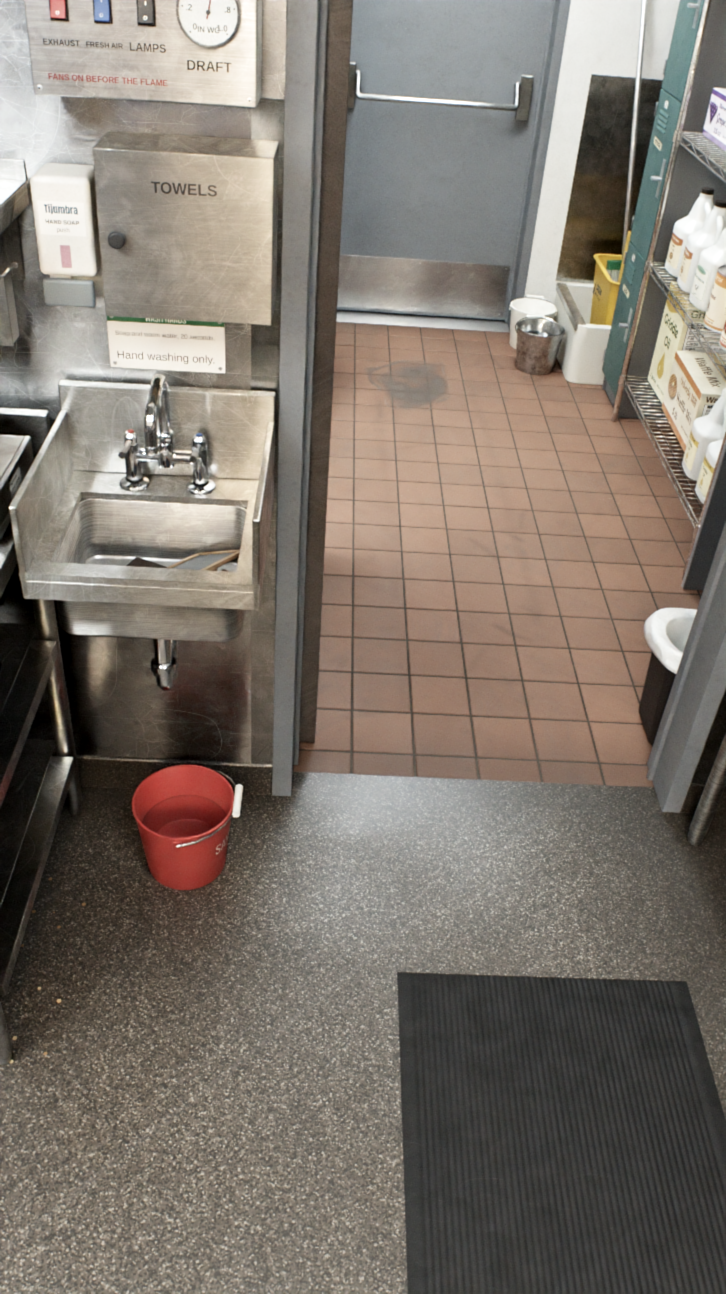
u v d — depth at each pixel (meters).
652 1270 1.644
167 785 2.244
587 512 3.616
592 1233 1.684
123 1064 1.875
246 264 1.562
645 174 3.928
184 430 1.831
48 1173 1.709
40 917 2.119
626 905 2.244
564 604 3.153
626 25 4.182
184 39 1.402
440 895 2.234
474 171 4.646
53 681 2.094
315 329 1.926
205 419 1.818
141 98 1.447
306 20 1.462
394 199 4.721
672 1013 2.030
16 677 1.927
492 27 4.290
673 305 3.542
